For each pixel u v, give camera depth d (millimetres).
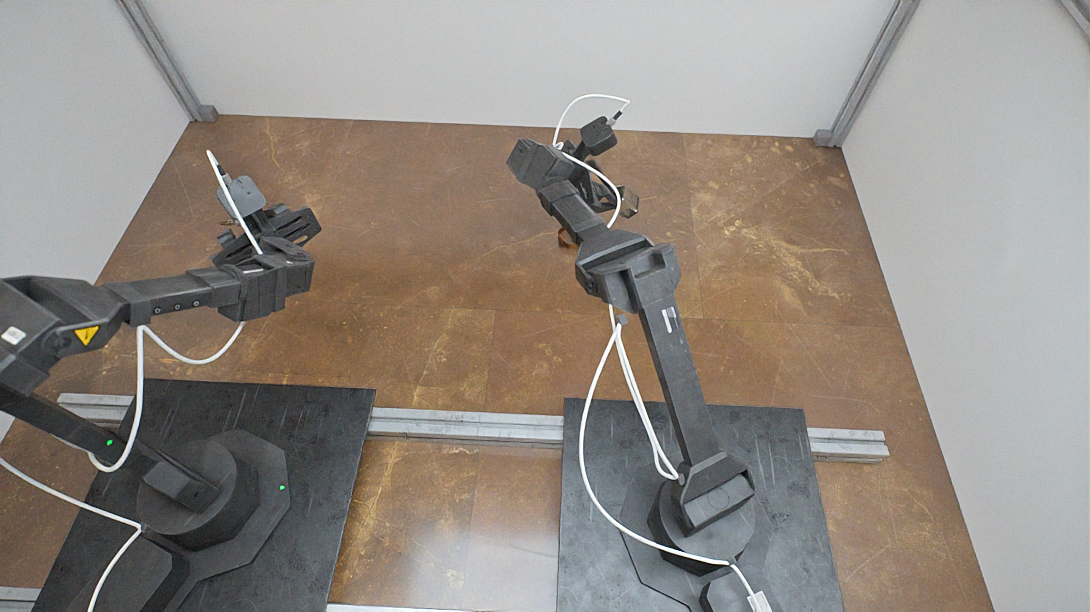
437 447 936
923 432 961
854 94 1224
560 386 998
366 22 1166
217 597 772
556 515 880
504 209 1219
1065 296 724
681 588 777
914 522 881
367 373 1006
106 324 516
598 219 770
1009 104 830
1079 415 697
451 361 1021
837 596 782
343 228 1185
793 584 789
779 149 1331
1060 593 712
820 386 1004
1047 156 760
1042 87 773
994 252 846
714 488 719
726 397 990
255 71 1272
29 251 965
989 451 839
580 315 1077
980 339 867
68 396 932
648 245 733
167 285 614
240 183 761
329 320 1064
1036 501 754
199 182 1250
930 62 1018
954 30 957
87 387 985
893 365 1028
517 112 1331
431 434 908
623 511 831
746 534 746
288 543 810
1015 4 827
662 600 777
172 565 745
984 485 846
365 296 1094
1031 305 775
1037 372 761
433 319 1068
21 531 858
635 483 853
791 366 1025
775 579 793
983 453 851
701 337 1055
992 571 823
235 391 934
